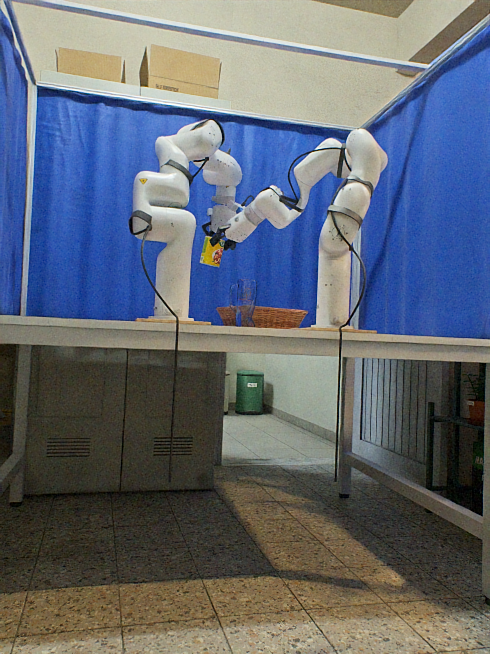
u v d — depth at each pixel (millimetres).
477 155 1927
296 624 1471
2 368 2988
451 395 2885
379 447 3183
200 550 1948
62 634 1379
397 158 2467
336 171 1785
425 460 2764
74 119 2525
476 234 1909
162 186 1522
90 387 2573
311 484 2929
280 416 5457
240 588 1665
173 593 1615
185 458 2680
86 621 1444
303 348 1516
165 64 2825
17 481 2360
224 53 3349
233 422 5041
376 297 2595
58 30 3106
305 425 4804
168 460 2658
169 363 2670
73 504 2416
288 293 2717
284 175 2743
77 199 2525
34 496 2514
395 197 2463
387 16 3638
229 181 1983
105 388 2591
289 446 3988
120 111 2566
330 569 1836
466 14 3013
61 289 2490
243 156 2699
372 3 3510
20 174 2336
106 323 1389
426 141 2241
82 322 1377
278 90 3433
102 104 2546
